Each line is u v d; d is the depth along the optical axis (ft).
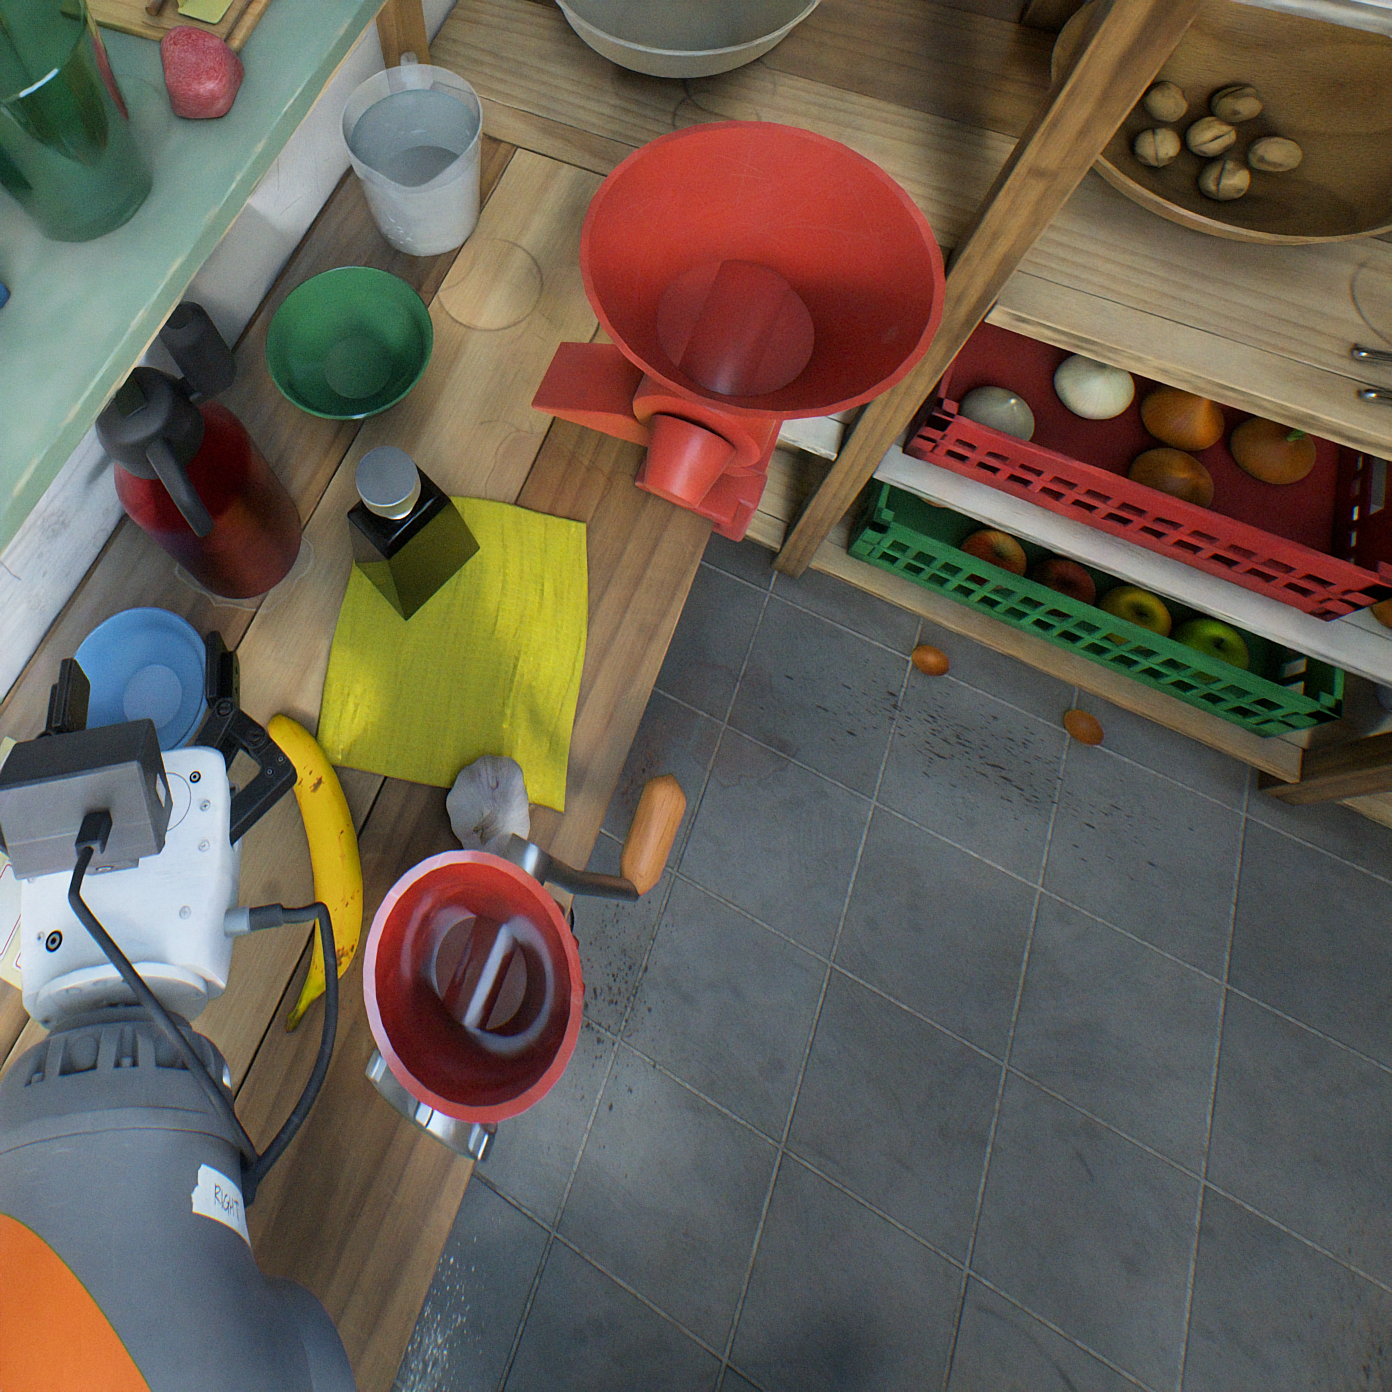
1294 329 2.729
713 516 2.642
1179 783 4.562
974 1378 3.699
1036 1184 3.943
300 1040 2.203
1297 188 2.890
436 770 2.439
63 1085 1.360
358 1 1.678
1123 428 3.891
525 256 3.176
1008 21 3.413
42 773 1.526
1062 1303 3.768
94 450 2.688
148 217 1.498
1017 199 2.538
